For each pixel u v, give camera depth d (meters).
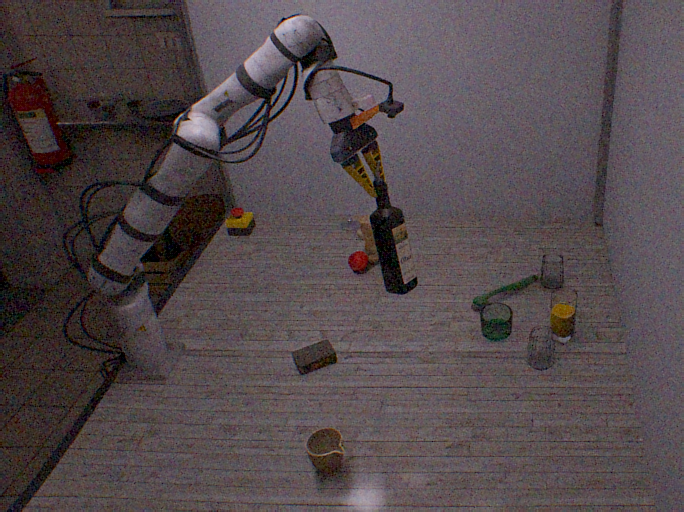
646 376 1.448
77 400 2.541
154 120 2.673
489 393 1.587
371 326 1.782
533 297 1.907
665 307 1.265
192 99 2.860
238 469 1.383
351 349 1.705
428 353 1.699
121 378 1.586
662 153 1.308
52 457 1.384
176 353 1.646
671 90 1.238
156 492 1.323
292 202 2.236
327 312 1.827
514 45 1.947
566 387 1.611
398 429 1.489
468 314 1.835
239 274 1.964
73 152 2.992
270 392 1.572
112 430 1.451
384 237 1.392
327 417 1.512
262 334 1.744
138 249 1.395
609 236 2.074
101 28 2.671
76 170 3.046
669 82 1.256
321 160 2.149
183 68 2.780
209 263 2.006
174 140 1.257
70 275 3.228
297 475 1.377
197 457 1.403
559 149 2.142
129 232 1.361
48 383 2.610
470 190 2.222
